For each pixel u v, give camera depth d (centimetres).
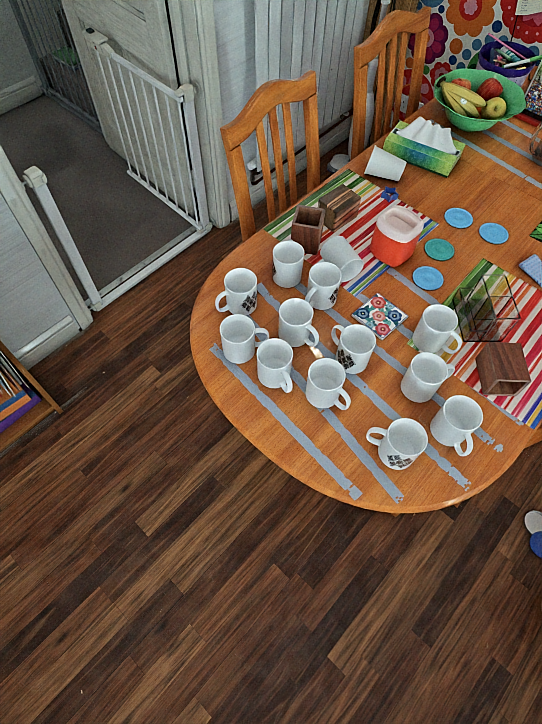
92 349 203.8
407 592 156.4
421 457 103.1
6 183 143.1
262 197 251.5
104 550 162.3
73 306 195.7
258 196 248.2
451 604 154.7
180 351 203.6
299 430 106.0
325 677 144.2
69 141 276.9
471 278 129.1
